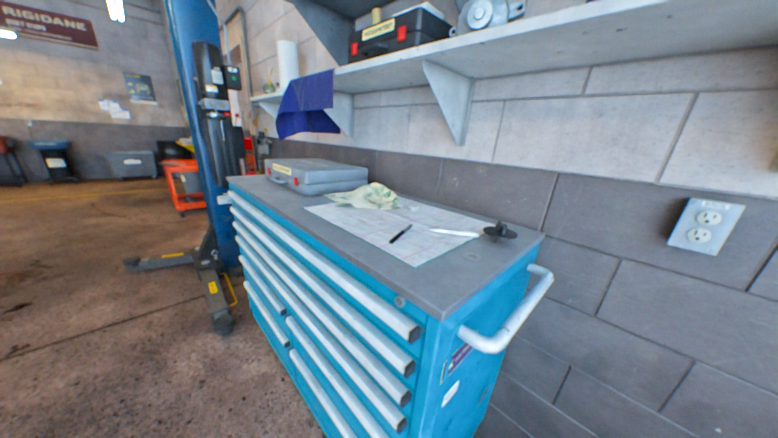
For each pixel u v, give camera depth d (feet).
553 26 1.390
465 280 1.480
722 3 1.064
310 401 3.315
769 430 1.701
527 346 2.873
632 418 2.274
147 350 4.718
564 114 2.181
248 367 4.522
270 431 3.577
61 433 3.374
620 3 1.182
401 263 1.633
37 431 3.373
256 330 5.367
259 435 3.521
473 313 1.563
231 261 7.523
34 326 5.068
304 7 3.306
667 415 2.090
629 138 1.917
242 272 7.455
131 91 17.872
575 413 2.634
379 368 1.730
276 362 4.657
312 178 3.097
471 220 2.609
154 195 14.784
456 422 2.227
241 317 5.707
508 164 2.612
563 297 2.493
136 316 5.523
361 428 2.270
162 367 4.409
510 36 1.559
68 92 15.975
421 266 1.610
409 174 3.649
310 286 2.255
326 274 1.955
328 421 2.933
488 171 2.785
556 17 1.365
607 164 2.043
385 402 1.776
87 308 5.656
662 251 1.914
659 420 2.134
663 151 1.803
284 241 2.736
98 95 16.877
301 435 3.556
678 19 1.220
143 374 4.261
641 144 1.877
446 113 2.575
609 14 1.224
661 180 1.840
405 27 2.209
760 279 1.606
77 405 3.723
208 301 5.605
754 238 1.591
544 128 2.312
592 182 2.140
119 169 17.252
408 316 1.442
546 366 2.759
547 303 2.616
